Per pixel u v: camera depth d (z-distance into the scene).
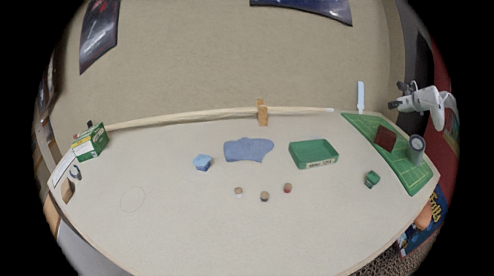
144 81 0.451
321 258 0.123
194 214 0.198
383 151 0.281
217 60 0.444
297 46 0.418
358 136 0.360
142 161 0.307
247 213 0.201
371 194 0.188
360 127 0.401
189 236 0.165
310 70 0.466
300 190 0.230
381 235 0.112
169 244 0.148
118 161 0.305
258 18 0.362
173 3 0.291
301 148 0.323
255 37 0.403
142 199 0.211
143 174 0.269
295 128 0.410
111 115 0.506
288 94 0.519
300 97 0.526
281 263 0.130
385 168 0.232
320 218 0.178
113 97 0.460
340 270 0.097
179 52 0.412
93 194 0.188
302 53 0.432
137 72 0.425
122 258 0.099
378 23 0.274
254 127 0.424
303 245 0.147
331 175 0.249
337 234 0.148
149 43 0.369
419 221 0.178
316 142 0.322
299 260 0.129
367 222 0.145
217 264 0.132
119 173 0.264
